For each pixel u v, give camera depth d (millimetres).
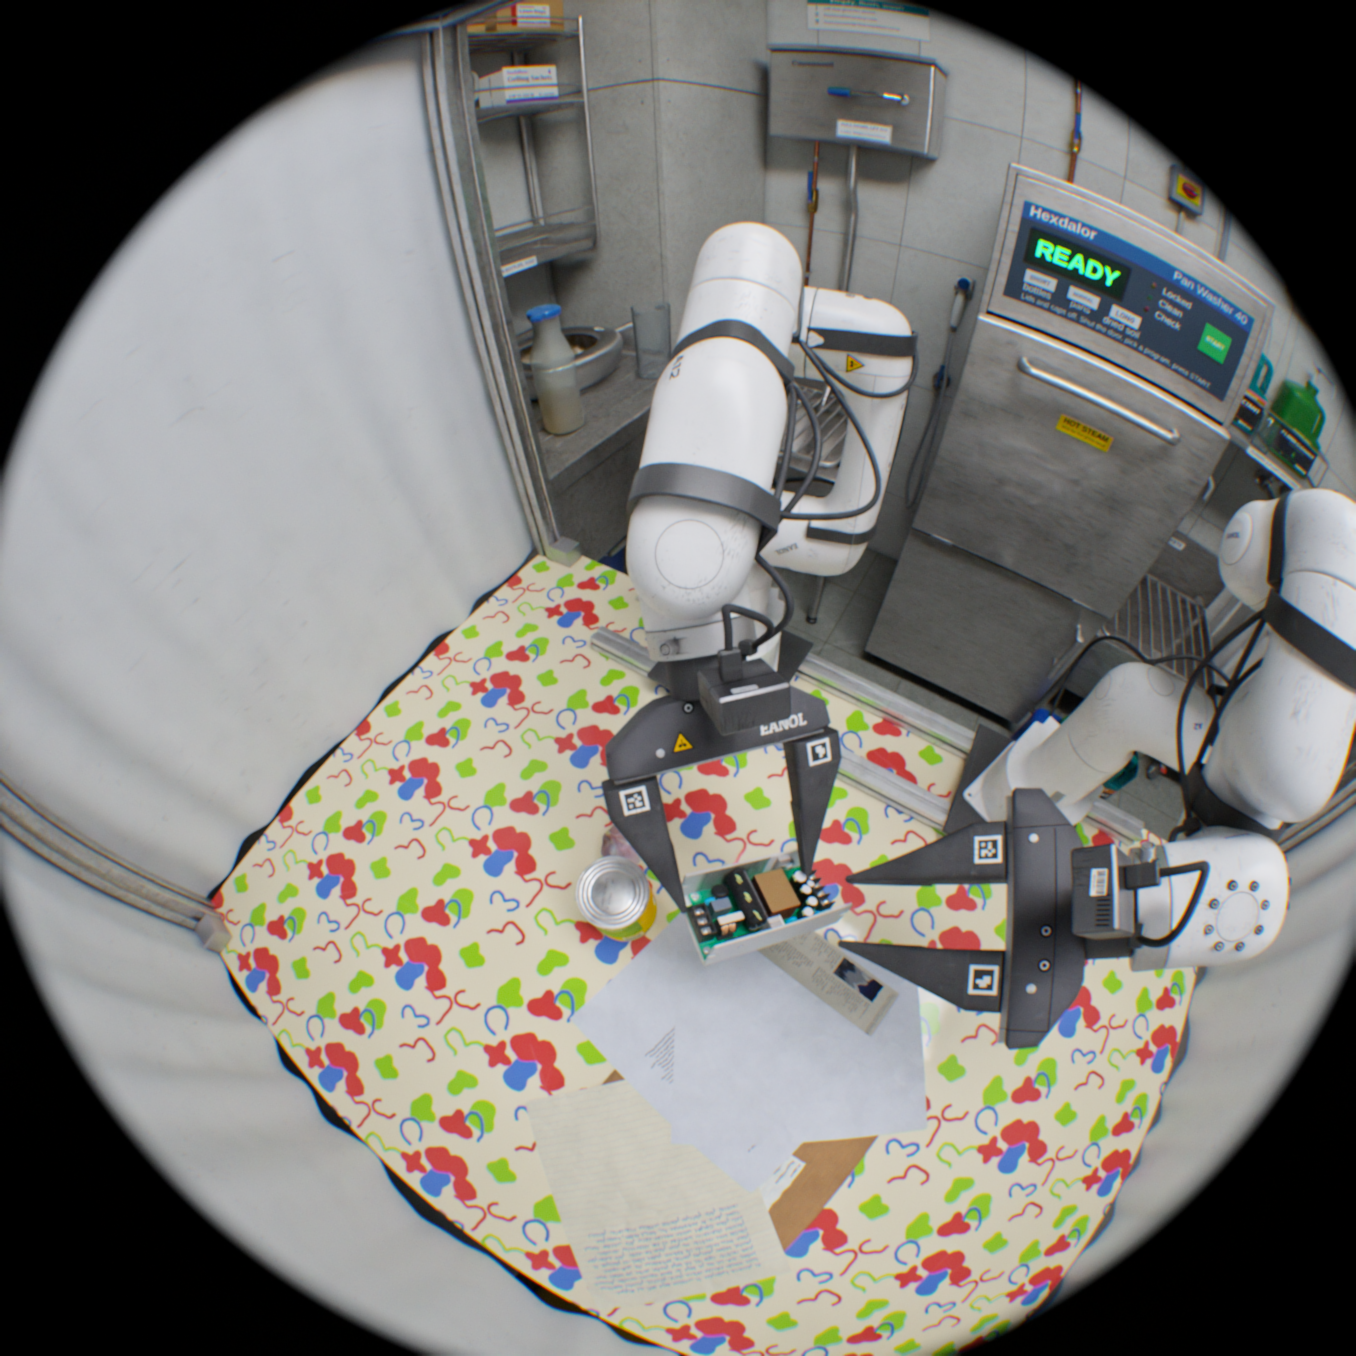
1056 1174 358
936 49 592
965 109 735
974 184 919
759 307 289
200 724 502
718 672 300
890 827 631
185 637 445
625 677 774
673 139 859
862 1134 427
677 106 791
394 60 238
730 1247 360
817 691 752
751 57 800
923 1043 482
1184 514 785
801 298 328
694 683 345
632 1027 507
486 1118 444
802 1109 448
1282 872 159
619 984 535
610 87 744
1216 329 512
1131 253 533
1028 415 878
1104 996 479
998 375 857
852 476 438
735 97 885
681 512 269
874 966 536
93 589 320
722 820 646
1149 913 206
